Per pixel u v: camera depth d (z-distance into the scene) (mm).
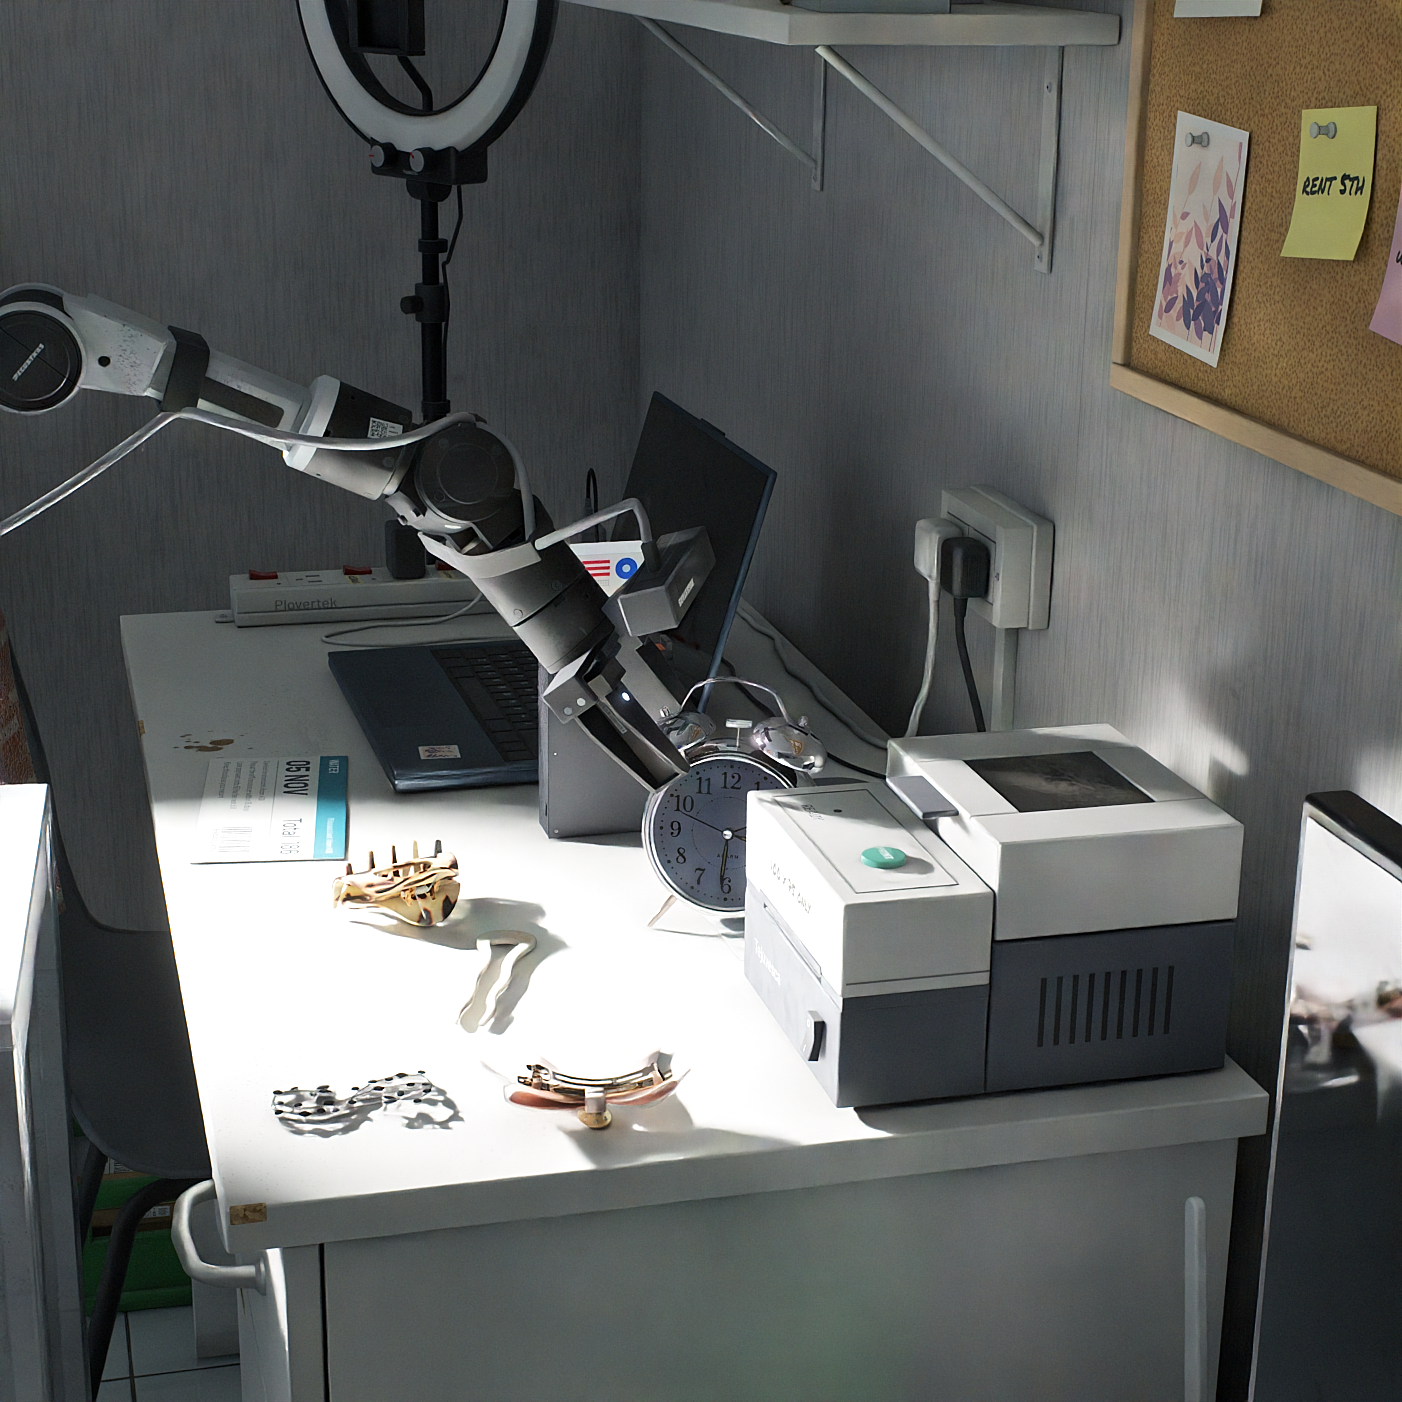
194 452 2715
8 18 2537
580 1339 1319
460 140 2381
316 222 2675
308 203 2667
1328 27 1282
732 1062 1396
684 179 2572
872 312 2032
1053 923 1331
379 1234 1257
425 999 1470
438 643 2171
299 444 1447
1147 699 1573
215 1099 1344
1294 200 1328
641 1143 1304
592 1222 1300
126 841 2826
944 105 1846
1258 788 1437
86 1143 2816
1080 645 1669
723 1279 1330
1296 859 1398
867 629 2098
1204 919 1354
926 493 1938
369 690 1983
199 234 2648
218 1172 1270
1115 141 1565
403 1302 1285
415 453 1493
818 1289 1347
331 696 2023
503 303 2752
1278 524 1393
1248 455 1421
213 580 2762
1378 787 1306
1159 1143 1360
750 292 2367
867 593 2092
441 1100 1347
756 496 1822
